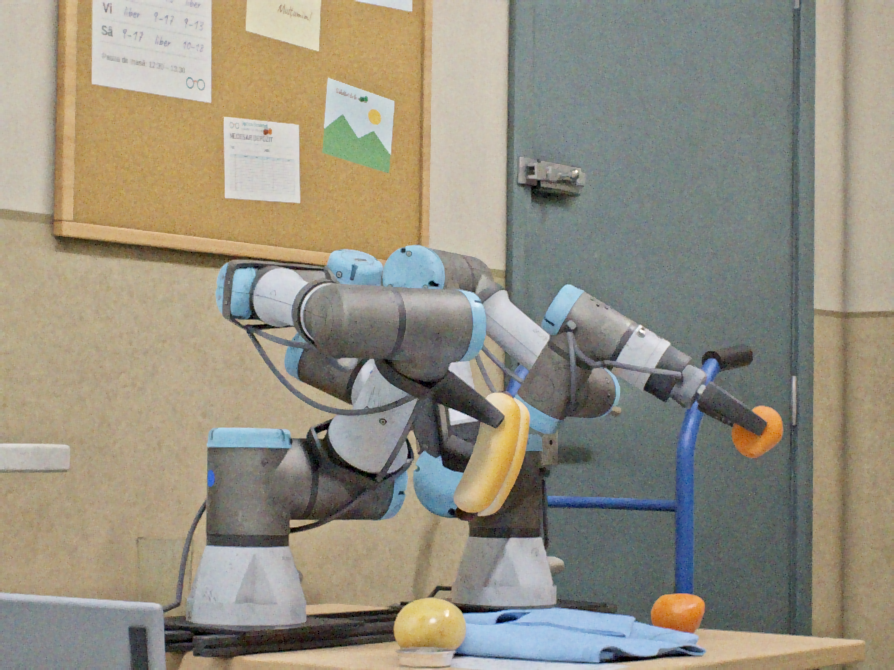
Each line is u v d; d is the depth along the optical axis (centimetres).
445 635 225.0
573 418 357.1
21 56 264.9
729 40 399.0
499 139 342.2
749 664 236.9
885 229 428.3
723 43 397.3
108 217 274.2
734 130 399.8
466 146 335.4
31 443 265.1
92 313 273.4
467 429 261.3
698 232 389.2
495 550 270.9
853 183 432.8
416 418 247.5
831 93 430.0
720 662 232.2
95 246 274.0
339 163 309.7
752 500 402.7
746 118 403.4
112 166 274.9
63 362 269.4
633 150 372.8
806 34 419.2
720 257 395.1
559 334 256.8
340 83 310.1
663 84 380.8
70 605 194.4
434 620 225.1
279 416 300.6
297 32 303.0
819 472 423.3
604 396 267.0
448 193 331.6
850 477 430.2
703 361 308.9
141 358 280.0
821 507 423.7
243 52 294.4
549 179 347.0
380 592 317.1
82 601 193.8
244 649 229.9
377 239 316.1
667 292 380.6
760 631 404.1
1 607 199.0
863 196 431.4
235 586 235.4
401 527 321.2
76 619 194.0
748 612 400.8
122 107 276.4
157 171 281.1
